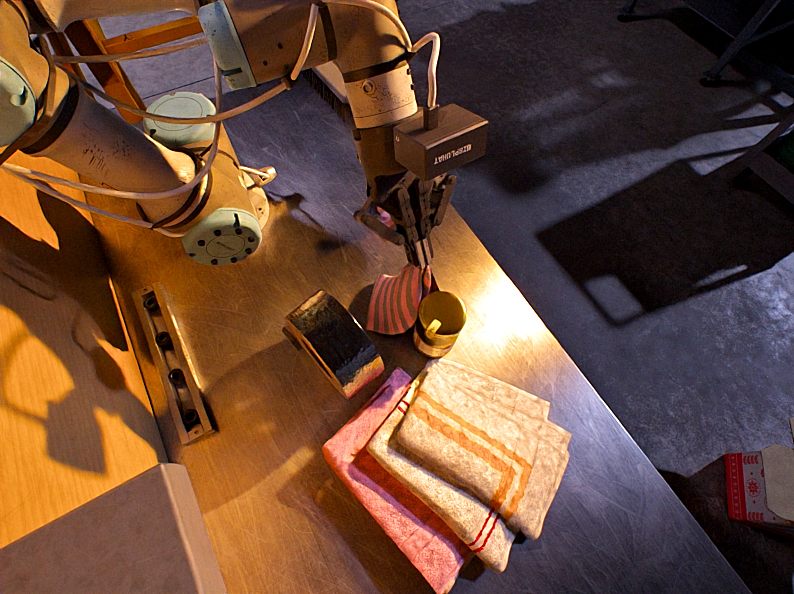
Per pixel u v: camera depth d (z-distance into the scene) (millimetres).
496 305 630
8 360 331
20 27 307
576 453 539
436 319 499
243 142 759
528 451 514
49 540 143
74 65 1251
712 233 1750
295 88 827
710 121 2054
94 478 362
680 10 2473
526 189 1821
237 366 575
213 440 531
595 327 1540
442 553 455
